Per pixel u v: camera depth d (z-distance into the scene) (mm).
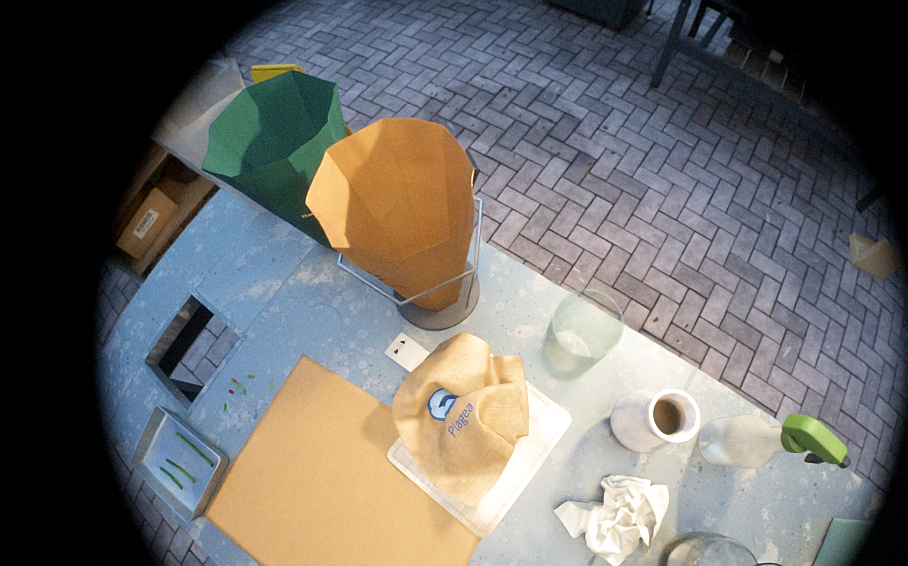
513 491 597
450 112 1976
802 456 608
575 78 2059
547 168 1861
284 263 718
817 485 593
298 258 720
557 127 1939
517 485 599
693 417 461
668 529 581
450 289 581
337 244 408
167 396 641
